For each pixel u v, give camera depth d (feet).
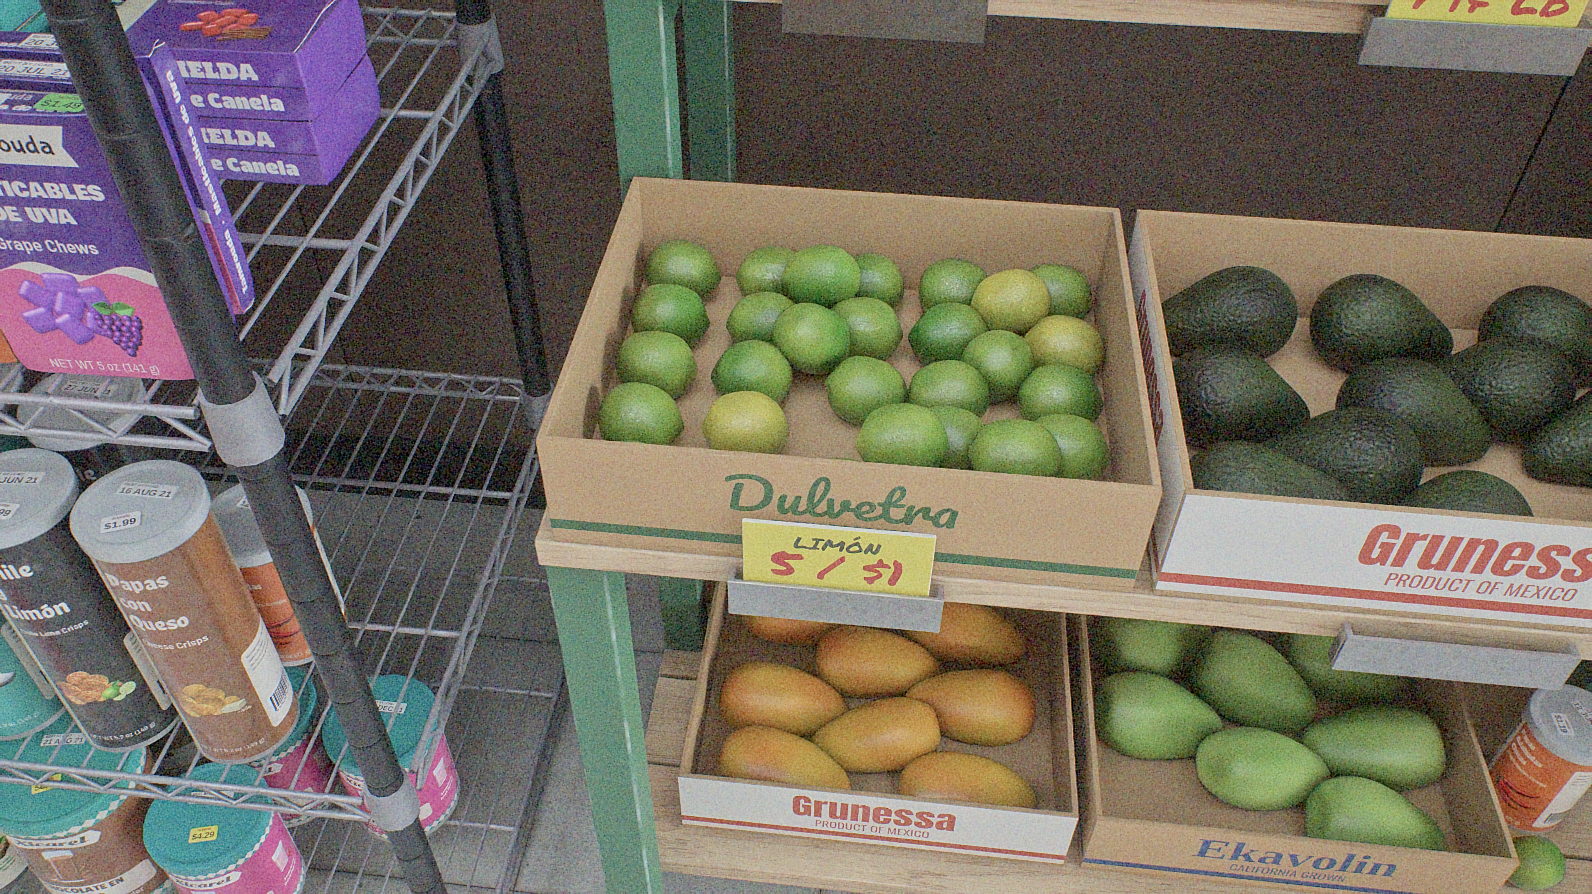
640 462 2.297
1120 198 4.026
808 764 3.694
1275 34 3.603
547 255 4.444
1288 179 3.913
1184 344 2.805
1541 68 2.488
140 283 1.941
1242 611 2.383
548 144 4.131
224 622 2.659
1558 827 3.763
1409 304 2.709
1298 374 2.837
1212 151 3.877
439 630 3.234
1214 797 3.813
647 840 3.378
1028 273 2.784
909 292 3.056
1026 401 2.628
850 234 2.971
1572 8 2.416
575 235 4.371
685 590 4.005
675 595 4.028
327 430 5.194
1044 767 3.886
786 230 2.984
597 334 2.642
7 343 2.073
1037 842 3.584
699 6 3.590
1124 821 3.465
